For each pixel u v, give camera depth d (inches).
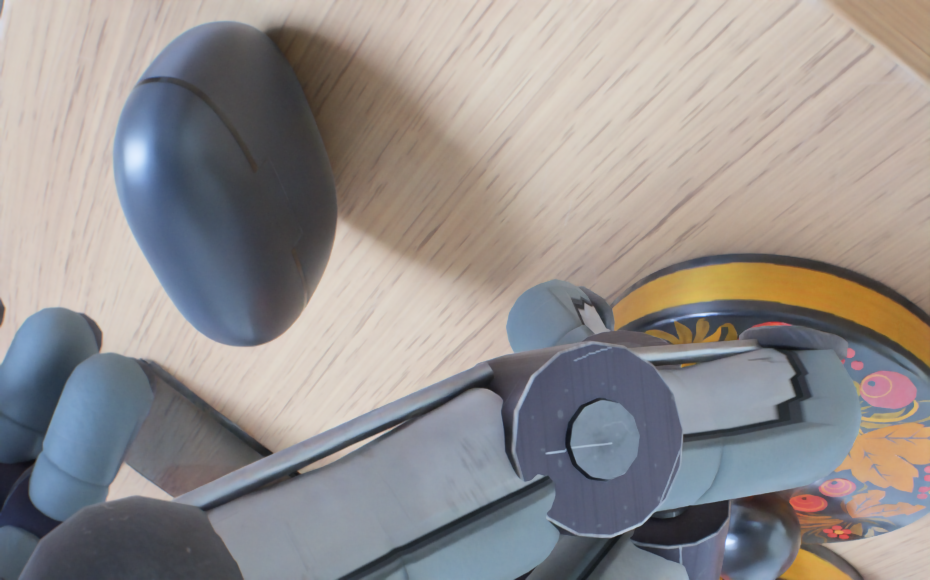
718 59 7.58
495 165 8.95
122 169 7.10
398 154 9.07
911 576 12.91
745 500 9.33
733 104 7.89
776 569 9.34
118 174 7.15
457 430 3.57
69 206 10.59
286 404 12.91
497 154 8.84
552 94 8.19
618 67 7.83
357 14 7.88
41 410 6.14
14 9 8.32
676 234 9.16
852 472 9.90
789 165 8.25
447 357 11.37
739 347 4.37
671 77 7.81
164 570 2.93
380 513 3.39
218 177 7.37
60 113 9.40
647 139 8.36
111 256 11.18
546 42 7.78
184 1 8.02
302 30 8.10
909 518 10.58
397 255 10.18
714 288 8.99
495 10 7.62
